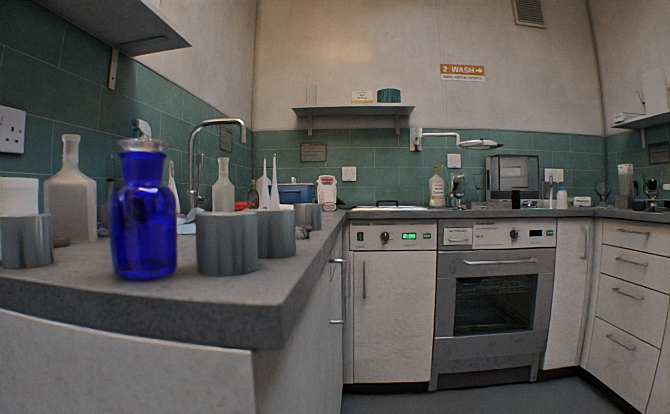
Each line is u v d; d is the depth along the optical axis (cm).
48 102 55.2
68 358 20.2
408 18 197.9
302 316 39.1
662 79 124.8
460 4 195.7
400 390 152.9
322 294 62.3
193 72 124.0
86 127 67.8
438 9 196.5
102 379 20.1
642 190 159.0
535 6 189.9
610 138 186.8
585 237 135.7
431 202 173.8
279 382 26.2
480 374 149.1
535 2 189.9
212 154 145.4
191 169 111.7
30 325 20.4
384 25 198.9
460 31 196.4
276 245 34.2
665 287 91.8
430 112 199.5
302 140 203.3
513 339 142.3
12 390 20.9
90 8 54.9
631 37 153.6
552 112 195.0
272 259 33.7
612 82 178.9
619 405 112.4
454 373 149.7
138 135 78.6
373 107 182.7
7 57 43.1
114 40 71.1
